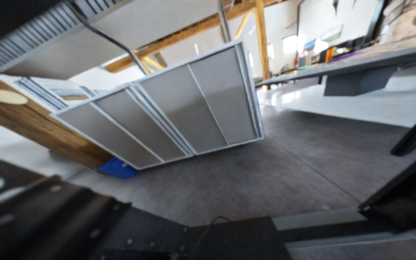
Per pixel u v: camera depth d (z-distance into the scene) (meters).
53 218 0.139
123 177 1.217
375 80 0.907
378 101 0.786
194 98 0.757
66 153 1.250
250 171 0.775
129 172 1.227
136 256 0.284
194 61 0.634
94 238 0.168
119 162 1.164
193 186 0.811
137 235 0.226
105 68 3.903
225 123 0.922
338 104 0.942
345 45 4.513
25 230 0.120
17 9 0.056
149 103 0.781
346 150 0.690
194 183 0.837
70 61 0.742
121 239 0.200
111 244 0.185
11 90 0.991
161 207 0.725
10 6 0.054
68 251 0.139
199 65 0.650
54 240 0.137
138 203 0.824
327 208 0.426
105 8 0.516
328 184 0.540
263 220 0.334
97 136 0.922
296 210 0.483
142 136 0.967
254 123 0.900
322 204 0.474
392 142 0.643
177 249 0.298
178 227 0.335
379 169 0.532
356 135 0.780
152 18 0.621
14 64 0.622
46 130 1.083
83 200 0.174
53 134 1.112
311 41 5.828
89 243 0.161
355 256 0.332
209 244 0.321
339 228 0.273
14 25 0.062
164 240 0.275
